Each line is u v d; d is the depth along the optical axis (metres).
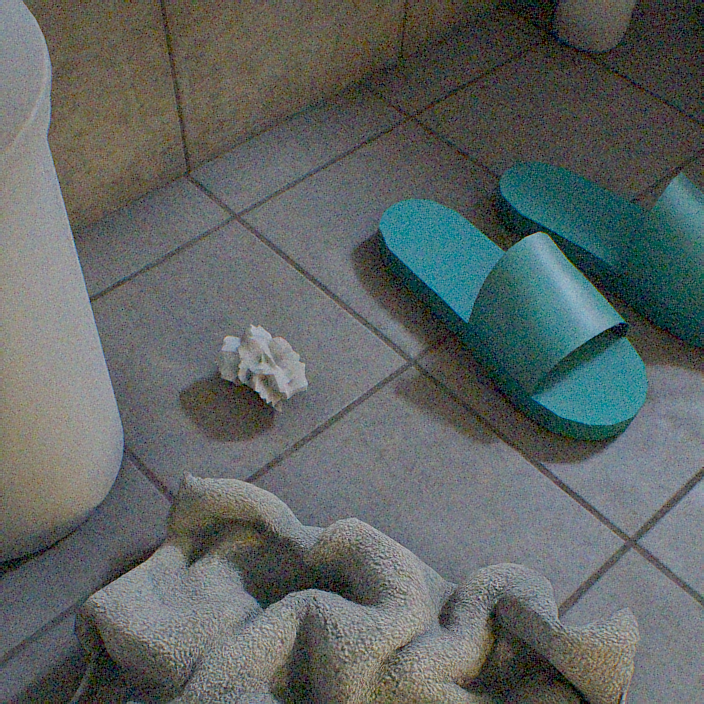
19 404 0.377
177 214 0.633
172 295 0.593
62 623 0.468
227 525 0.469
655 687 0.467
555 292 0.525
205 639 0.403
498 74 0.740
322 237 0.629
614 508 0.524
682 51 0.771
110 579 0.483
